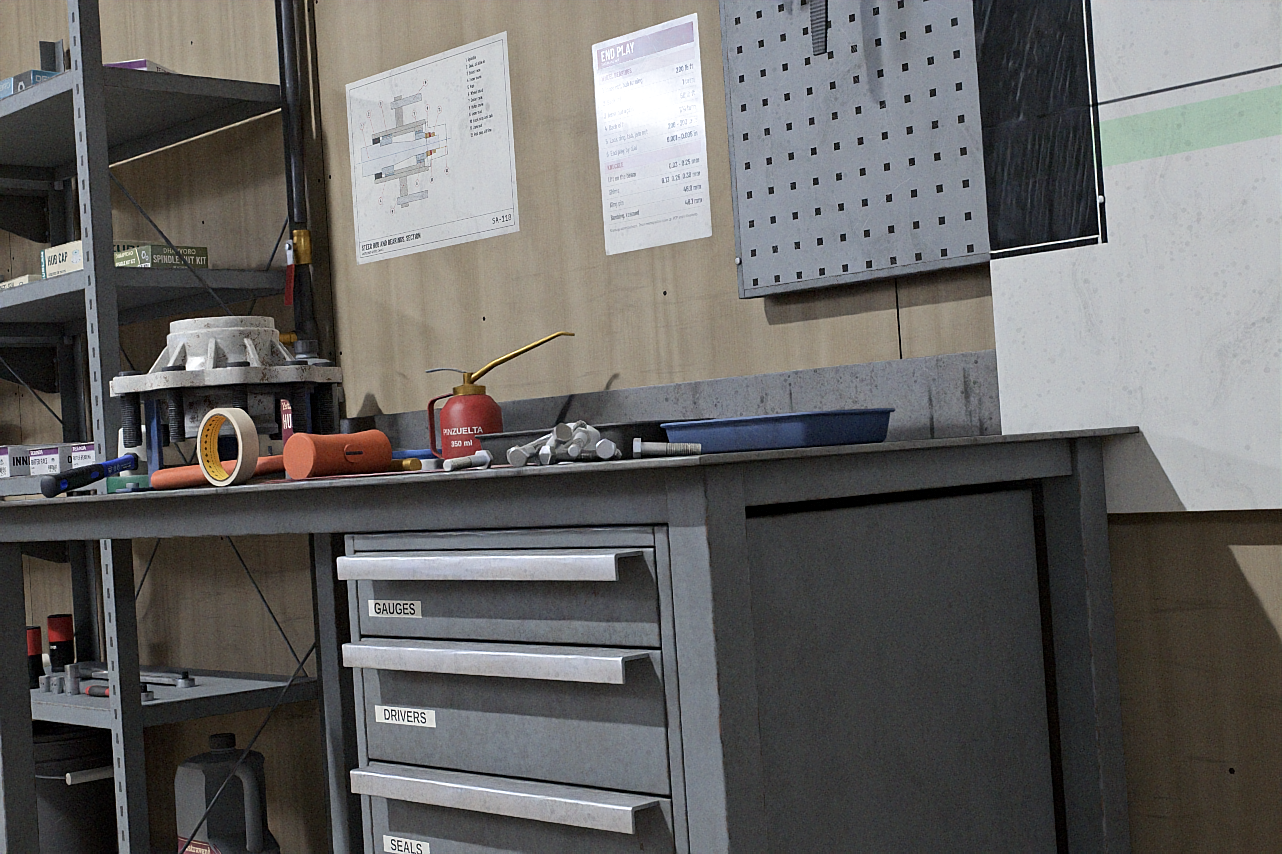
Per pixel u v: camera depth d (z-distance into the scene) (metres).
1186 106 1.939
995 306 2.123
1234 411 1.912
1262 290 1.885
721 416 2.455
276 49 3.253
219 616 3.459
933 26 2.172
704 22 2.497
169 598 3.591
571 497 1.719
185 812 3.135
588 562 1.648
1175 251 1.954
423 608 1.884
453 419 2.620
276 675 3.249
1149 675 2.040
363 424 3.047
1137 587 2.047
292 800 3.300
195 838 3.113
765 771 1.691
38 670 3.305
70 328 3.759
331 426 2.671
